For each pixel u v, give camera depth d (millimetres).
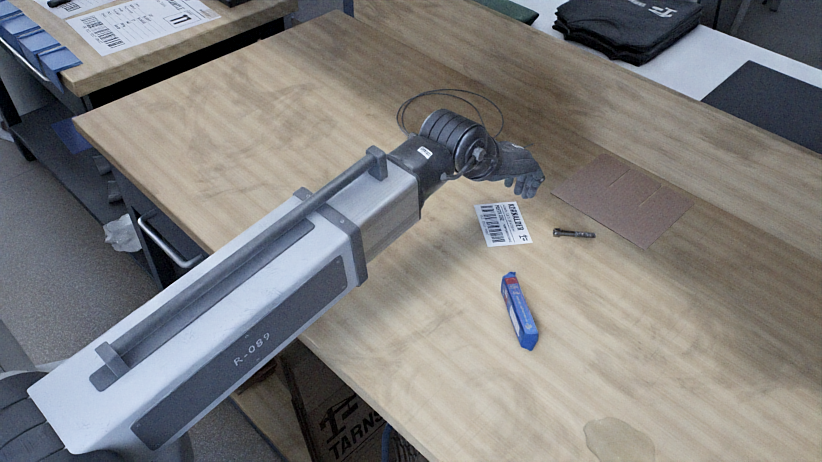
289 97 1300
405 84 1346
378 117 1259
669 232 1053
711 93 1528
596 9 1711
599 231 1050
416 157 740
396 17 1443
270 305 614
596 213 1078
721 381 854
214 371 601
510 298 904
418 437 785
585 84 1171
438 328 902
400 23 1444
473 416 808
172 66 1518
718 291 966
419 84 1348
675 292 962
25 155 2481
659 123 1102
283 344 670
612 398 831
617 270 990
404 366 857
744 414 820
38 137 2341
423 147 749
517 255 1007
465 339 890
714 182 1084
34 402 552
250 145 1185
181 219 1043
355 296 939
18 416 537
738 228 1064
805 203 991
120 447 558
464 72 1378
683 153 1099
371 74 1370
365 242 701
